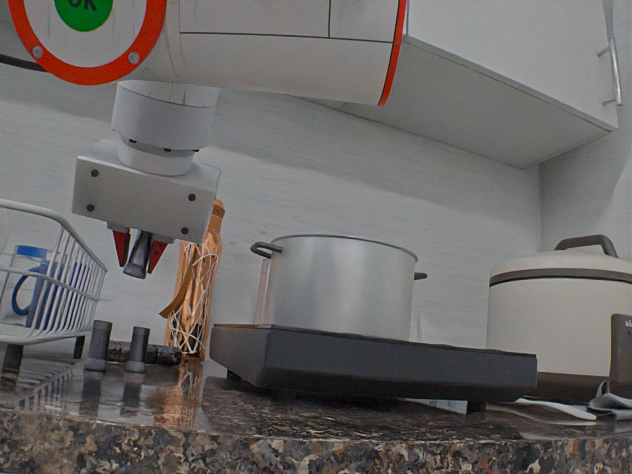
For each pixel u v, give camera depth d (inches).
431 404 19.22
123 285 30.44
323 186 37.40
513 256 43.41
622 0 39.46
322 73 8.20
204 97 12.77
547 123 36.17
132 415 9.20
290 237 21.78
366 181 38.96
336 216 37.30
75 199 13.27
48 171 29.95
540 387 24.32
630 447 13.04
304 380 14.21
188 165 14.16
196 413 10.70
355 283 20.15
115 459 8.12
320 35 7.66
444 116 37.73
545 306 24.96
